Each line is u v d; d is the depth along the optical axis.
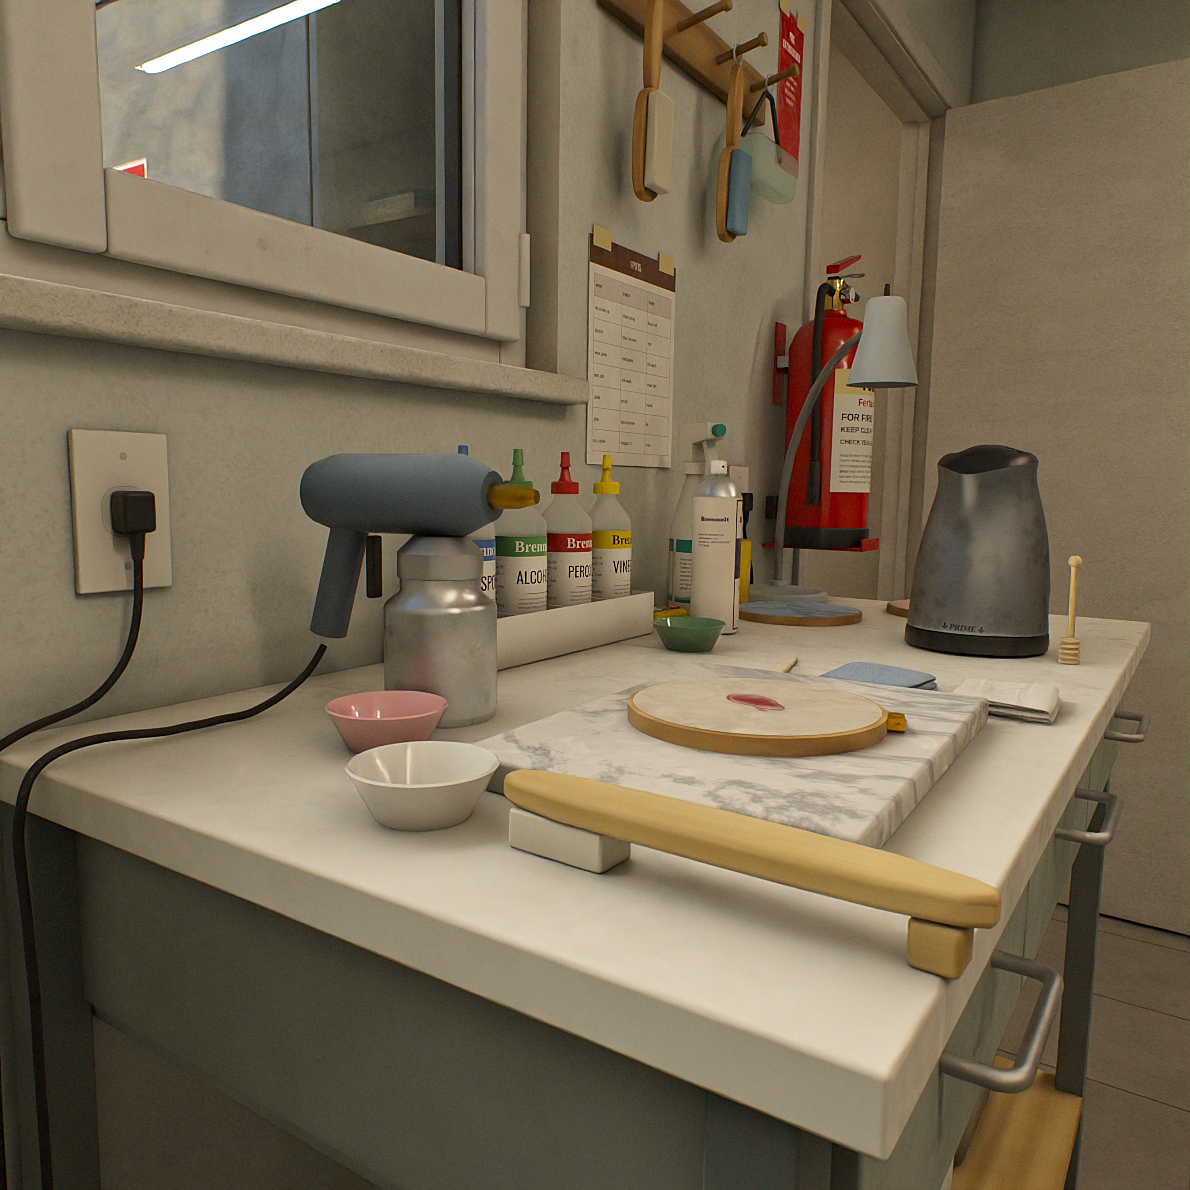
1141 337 2.184
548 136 1.089
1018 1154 1.216
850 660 0.957
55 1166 0.633
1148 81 2.133
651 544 1.330
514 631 0.886
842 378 1.527
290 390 0.800
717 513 1.083
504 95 1.031
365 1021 0.478
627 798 0.424
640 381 1.266
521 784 0.445
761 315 1.574
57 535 0.649
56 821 0.553
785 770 0.516
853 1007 0.318
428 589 0.666
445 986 0.444
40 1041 0.567
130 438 0.679
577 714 0.633
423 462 0.669
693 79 1.324
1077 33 2.443
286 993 0.513
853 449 1.545
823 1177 0.339
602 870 0.422
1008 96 2.545
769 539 1.677
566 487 0.998
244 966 0.533
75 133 0.661
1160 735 2.233
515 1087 0.424
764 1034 0.304
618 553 1.063
